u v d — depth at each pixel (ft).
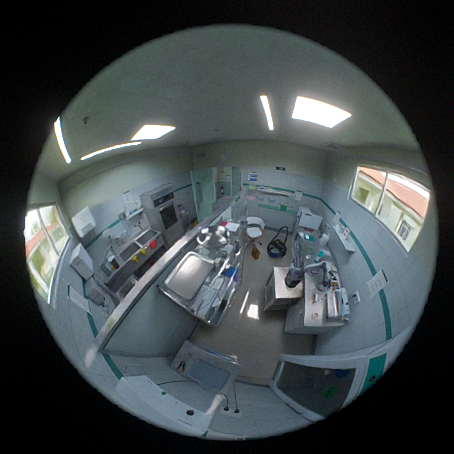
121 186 4.728
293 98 1.198
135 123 1.617
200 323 4.787
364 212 2.479
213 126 4.441
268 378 1.823
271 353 3.150
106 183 3.494
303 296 3.807
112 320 0.787
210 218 4.053
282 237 11.412
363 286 1.794
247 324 4.836
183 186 11.025
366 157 1.506
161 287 2.048
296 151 6.833
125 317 1.090
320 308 2.829
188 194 12.012
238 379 1.979
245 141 8.039
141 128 2.167
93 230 3.208
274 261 8.763
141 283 1.733
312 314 2.736
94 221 2.853
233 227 3.963
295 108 1.682
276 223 11.755
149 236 7.948
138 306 1.495
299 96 0.981
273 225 12.049
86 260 1.592
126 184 5.073
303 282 4.416
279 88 0.942
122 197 5.075
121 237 5.583
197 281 2.152
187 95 1.285
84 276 1.258
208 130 5.071
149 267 7.248
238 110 2.625
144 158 5.640
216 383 1.114
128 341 0.890
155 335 1.799
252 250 9.142
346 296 2.357
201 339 3.997
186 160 10.051
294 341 3.444
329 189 6.248
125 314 1.088
